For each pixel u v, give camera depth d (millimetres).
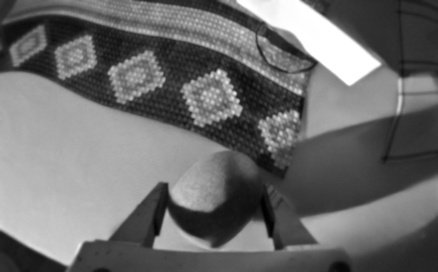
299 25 147
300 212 161
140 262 70
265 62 183
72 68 185
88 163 171
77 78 183
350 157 168
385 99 176
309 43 158
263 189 141
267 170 166
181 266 70
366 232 157
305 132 172
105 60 186
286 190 165
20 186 167
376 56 184
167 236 160
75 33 192
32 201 165
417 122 171
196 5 194
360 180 164
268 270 68
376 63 119
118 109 176
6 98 182
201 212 117
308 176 166
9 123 177
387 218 158
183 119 174
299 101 176
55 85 183
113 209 164
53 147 173
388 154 166
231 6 193
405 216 157
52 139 174
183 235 129
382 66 182
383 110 174
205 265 70
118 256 71
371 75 180
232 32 188
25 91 183
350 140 170
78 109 179
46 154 172
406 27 190
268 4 151
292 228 109
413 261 150
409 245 153
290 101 176
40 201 165
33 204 165
